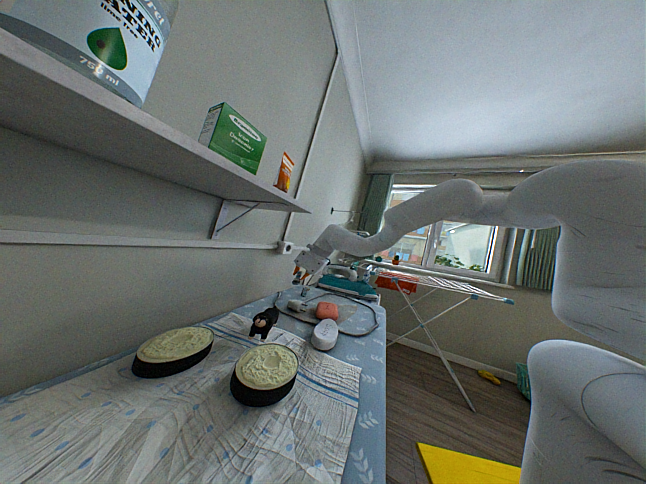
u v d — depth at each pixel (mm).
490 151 1480
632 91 868
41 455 131
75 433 147
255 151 297
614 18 641
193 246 407
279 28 503
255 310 430
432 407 983
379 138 1535
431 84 988
